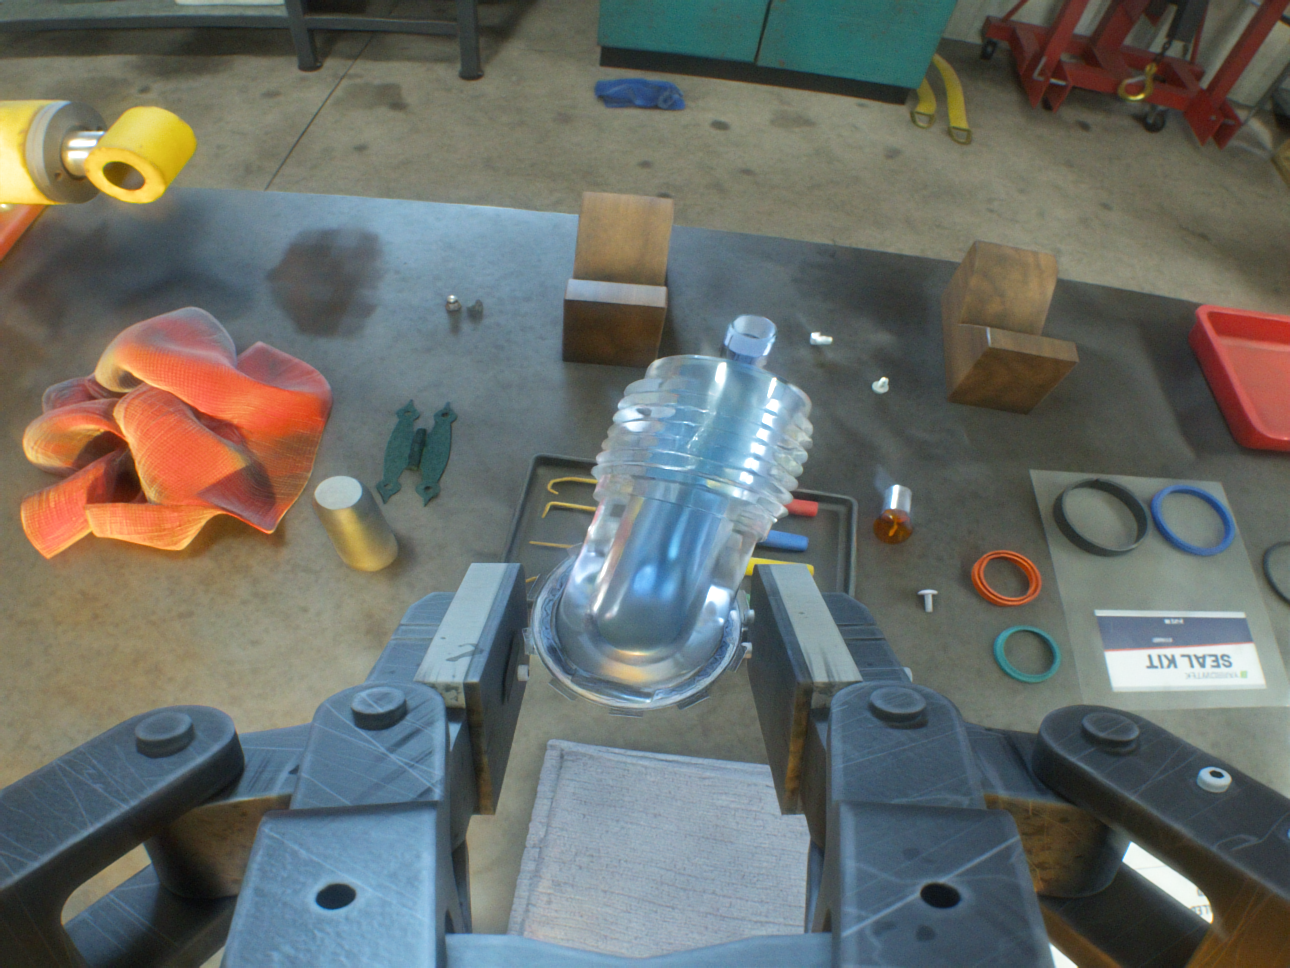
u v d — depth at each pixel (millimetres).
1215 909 56
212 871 72
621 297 501
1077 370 601
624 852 379
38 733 394
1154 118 2345
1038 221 2049
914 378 579
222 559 459
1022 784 73
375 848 53
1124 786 65
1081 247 2010
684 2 1996
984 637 476
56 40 2205
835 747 73
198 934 69
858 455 538
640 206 549
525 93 2146
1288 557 528
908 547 504
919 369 584
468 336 562
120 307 552
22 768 383
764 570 115
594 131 2070
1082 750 71
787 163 2067
